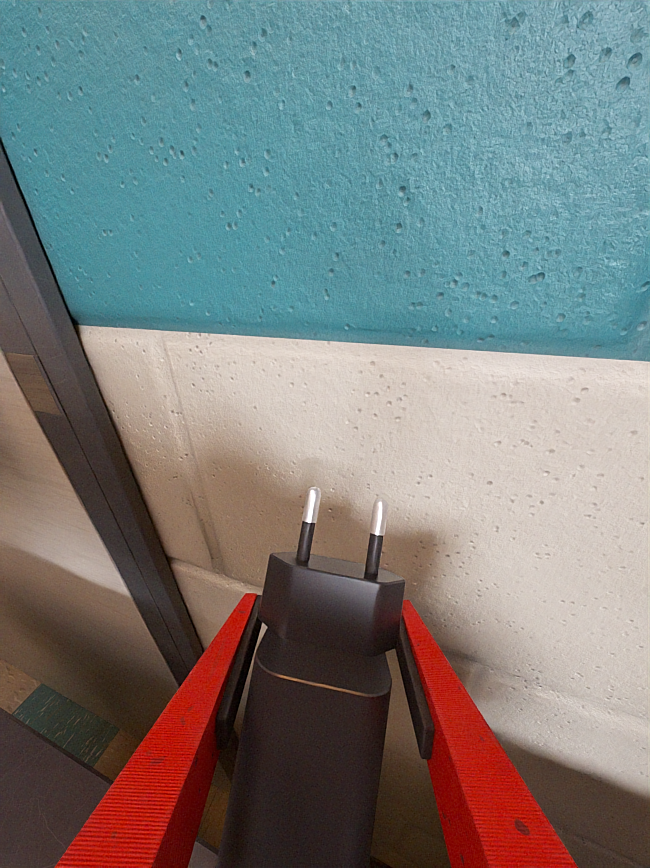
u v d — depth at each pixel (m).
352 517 0.170
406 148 0.091
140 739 0.731
